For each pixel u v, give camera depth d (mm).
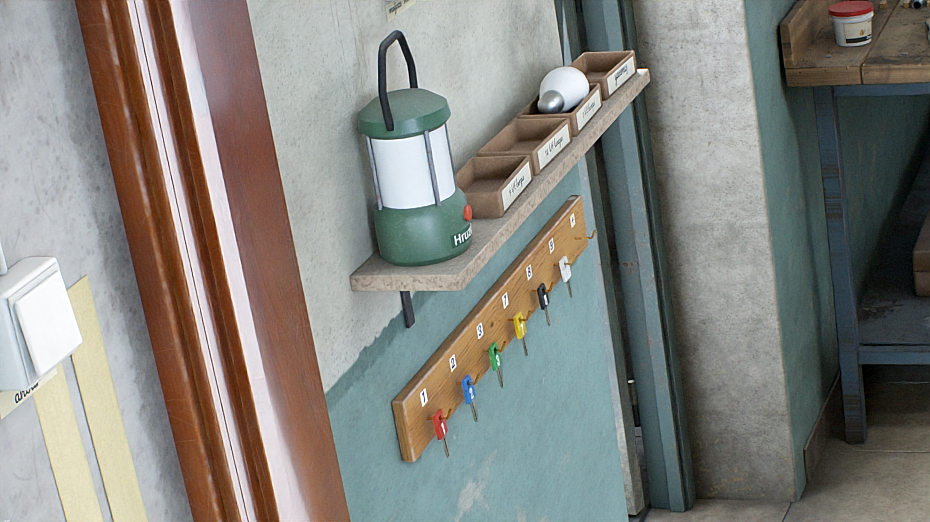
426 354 2249
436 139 2030
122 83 1610
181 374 1704
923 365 4461
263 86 1894
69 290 1584
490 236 2108
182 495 1748
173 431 1732
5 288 1461
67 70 1583
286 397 1848
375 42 2128
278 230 1836
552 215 2636
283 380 1843
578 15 3779
